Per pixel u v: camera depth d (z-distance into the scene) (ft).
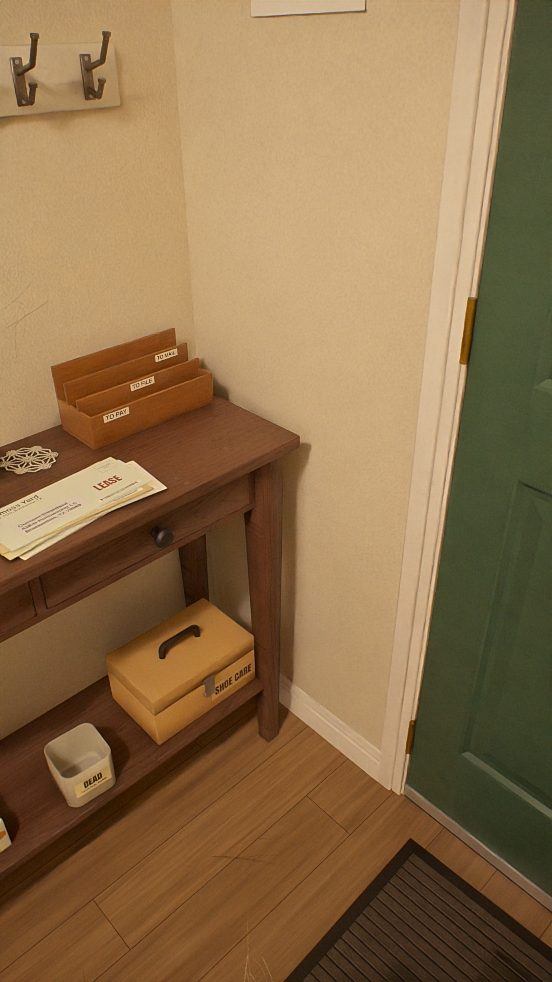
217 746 5.454
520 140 2.712
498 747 4.168
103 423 3.949
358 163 3.291
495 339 3.131
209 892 4.522
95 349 4.282
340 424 4.069
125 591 5.263
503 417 3.258
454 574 3.873
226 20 3.525
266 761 5.338
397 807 5.008
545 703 3.762
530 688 3.800
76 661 5.194
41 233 3.770
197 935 4.302
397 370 3.606
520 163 2.747
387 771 5.026
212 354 4.709
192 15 3.676
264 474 4.126
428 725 4.560
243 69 3.570
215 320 4.544
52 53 3.394
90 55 3.512
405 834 4.837
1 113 3.345
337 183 3.424
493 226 2.931
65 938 4.289
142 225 4.170
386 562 4.241
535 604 3.556
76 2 3.426
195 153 4.073
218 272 4.337
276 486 4.247
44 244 3.806
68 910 4.430
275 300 4.064
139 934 4.309
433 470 3.655
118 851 4.756
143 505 3.525
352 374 3.847
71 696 5.300
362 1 2.937
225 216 4.096
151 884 4.568
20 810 4.296
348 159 3.323
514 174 2.781
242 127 3.730
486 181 2.873
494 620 3.818
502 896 4.474
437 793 4.778
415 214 3.176
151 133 3.978
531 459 3.236
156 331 4.540
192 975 4.114
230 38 3.552
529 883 4.402
